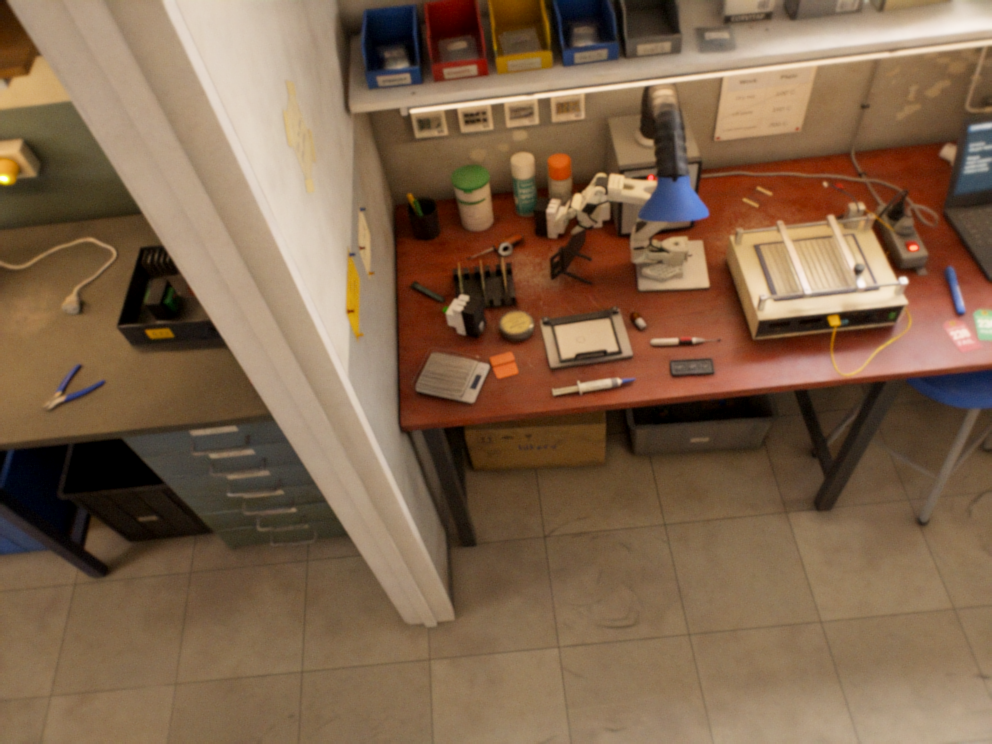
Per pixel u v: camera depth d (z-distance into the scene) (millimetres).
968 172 1892
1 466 2722
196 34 827
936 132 2082
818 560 2304
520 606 2305
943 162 2060
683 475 2490
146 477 2653
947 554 2282
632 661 2194
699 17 1660
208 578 2437
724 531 2377
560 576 2345
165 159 885
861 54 1593
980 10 1591
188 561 2474
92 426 1745
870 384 2613
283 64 1168
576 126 1986
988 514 2336
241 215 976
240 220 983
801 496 2418
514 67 1600
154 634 2354
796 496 2419
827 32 1595
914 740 2026
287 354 1192
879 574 2267
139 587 2441
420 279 1994
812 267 1787
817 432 2354
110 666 2312
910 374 1732
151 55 795
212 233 981
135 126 861
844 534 2340
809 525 2365
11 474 2323
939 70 1925
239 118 932
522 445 2422
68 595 2446
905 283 1704
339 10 1696
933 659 2129
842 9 1612
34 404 1793
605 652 2213
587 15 1689
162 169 896
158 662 2307
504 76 1607
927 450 2465
